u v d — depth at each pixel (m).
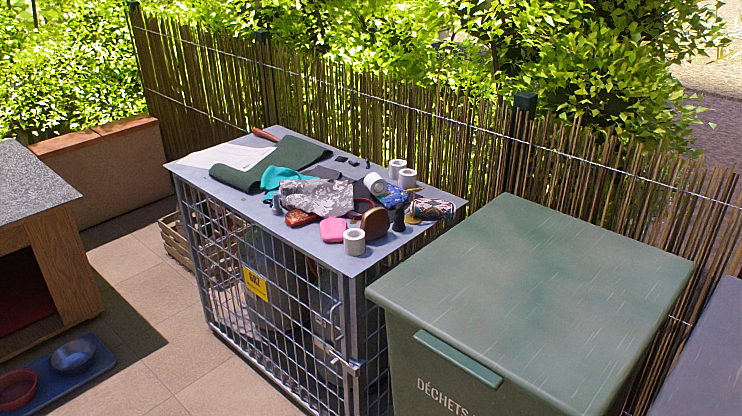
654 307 1.013
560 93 1.693
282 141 1.949
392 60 2.196
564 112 1.616
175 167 1.824
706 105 4.598
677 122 1.521
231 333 2.173
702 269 1.263
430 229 1.859
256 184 1.694
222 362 2.082
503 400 0.950
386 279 1.094
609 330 0.960
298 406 1.901
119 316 2.312
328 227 1.454
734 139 3.952
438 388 1.081
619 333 0.954
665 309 1.010
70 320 2.177
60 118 3.328
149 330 2.237
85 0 2.956
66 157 2.718
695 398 0.827
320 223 1.479
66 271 2.093
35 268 2.441
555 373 0.875
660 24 1.689
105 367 2.051
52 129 3.326
